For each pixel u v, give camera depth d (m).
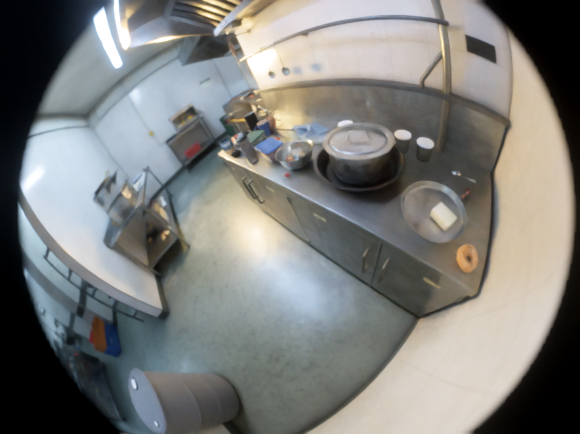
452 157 0.618
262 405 0.708
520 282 0.112
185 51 1.481
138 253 1.640
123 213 1.200
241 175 1.346
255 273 1.452
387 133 0.613
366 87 0.758
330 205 0.679
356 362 0.804
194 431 0.277
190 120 3.031
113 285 0.860
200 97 3.239
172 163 3.494
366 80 0.694
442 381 0.175
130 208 1.250
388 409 0.255
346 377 0.754
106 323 1.179
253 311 1.236
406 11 0.273
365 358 0.803
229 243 1.759
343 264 1.088
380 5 0.320
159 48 1.704
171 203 2.876
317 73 0.927
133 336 1.242
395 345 0.787
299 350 0.962
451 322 0.373
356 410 0.418
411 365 0.417
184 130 2.923
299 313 1.139
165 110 2.792
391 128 0.846
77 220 0.704
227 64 2.771
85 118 1.202
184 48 1.427
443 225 0.444
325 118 1.163
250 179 1.229
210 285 1.497
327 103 1.041
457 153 0.608
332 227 0.790
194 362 1.003
